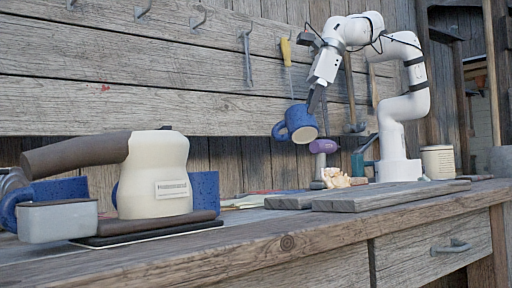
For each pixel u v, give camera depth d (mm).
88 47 1057
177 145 594
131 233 546
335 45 1229
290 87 1452
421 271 806
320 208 756
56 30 1010
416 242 802
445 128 3286
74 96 1025
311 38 1235
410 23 2609
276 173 1772
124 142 566
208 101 1283
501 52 1853
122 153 565
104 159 552
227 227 633
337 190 940
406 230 782
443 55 3355
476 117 8480
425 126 2636
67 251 509
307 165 1901
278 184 1775
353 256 673
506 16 1817
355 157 1540
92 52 1062
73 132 1017
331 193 871
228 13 1359
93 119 1051
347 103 1761
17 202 652
